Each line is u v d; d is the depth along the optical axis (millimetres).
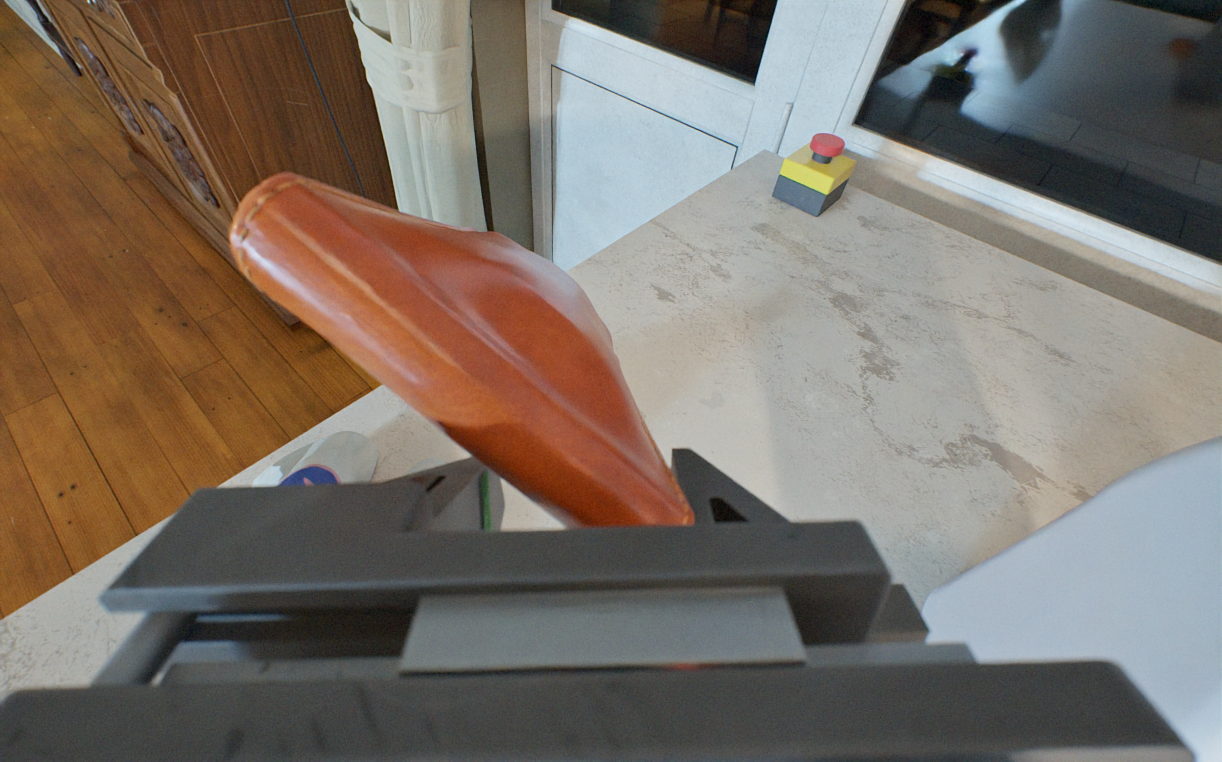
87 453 1355
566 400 92
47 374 1509
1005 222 768
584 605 56
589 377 100
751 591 57
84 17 1399
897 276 592
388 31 1005
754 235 627
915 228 661
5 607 1110
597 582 56
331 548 61
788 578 56
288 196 75
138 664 55
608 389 102
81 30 1501
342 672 56
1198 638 154
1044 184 2703
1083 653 188
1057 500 412
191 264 1860
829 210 676
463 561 58
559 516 88
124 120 1898
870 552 57
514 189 1486
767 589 57
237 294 1775
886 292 572
